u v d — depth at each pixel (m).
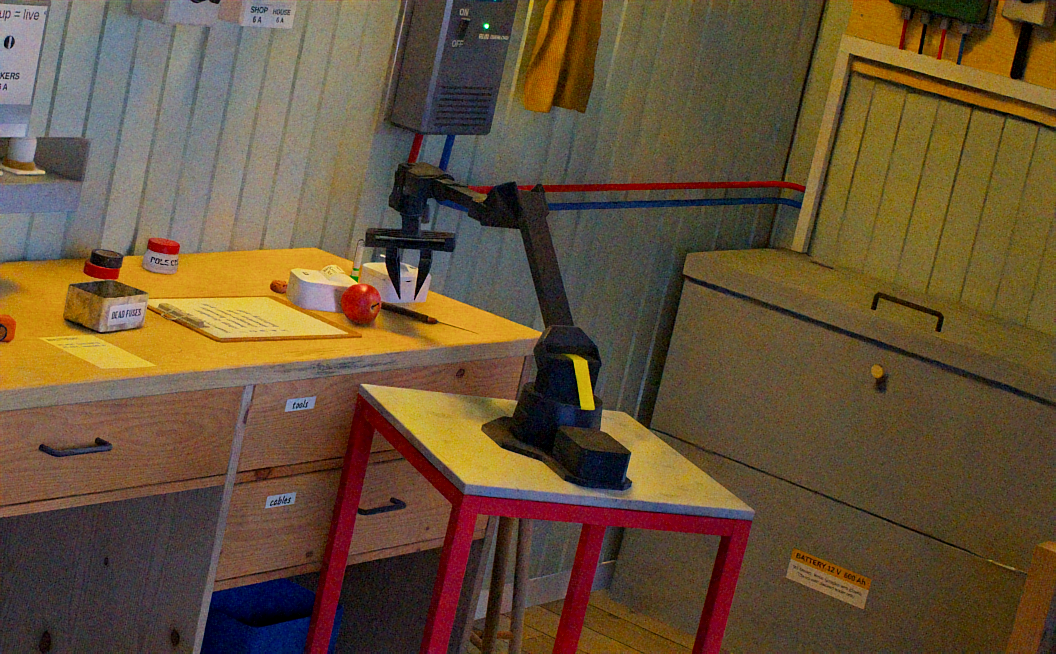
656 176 5.544
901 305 5.517
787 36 5.798
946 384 5.241
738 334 5.572
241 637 4.413
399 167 4.230
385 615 4.575
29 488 3.505
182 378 3.658
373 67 4.690
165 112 4.303
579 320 5.478
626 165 5.439
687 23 5.459
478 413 3.922
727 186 5.721
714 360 5.616
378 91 4.733
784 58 5.817
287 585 4.679
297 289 4.195
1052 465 5.088
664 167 5.558
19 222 4.119
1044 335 5.500
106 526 4.003
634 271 5.590
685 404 5.670
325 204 4.713
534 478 3.623
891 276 5.801
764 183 5.847
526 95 4.979
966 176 5.666
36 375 3.481
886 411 5.337
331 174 4.700
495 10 4.744
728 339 5.590
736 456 5.586
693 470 3.834
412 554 4.529
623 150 5.413
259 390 3.824
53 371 3.518
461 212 5.039
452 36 4.668
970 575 5.218
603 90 5.300
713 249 5.827
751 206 5.900
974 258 5.667
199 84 4.347
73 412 3.528
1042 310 5.554
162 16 4.107
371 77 4.694
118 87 4.200
